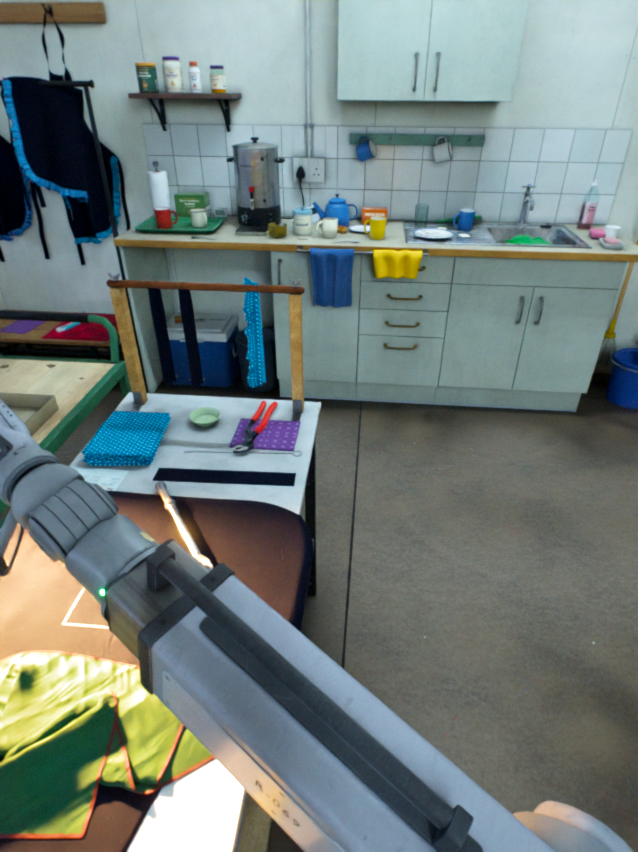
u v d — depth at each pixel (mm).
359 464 2577
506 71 2346
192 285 1350
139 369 1509
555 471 2537
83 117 2697
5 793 699
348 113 2752
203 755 748
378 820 358
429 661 1704
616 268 2502
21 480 529
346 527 2214
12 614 945
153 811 692
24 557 1057
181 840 666
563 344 2727
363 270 2618
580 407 3037
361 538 2161
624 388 2986
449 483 2458
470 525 2226
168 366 1477
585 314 2633
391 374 2910
